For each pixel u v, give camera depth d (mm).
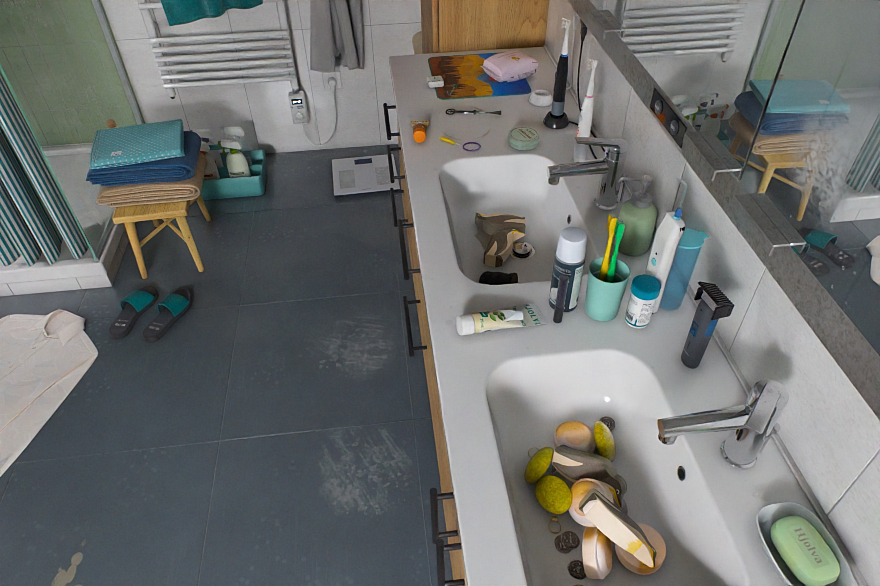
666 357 1097
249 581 1682
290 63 2855
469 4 1939
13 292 2478
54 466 1938
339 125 3165
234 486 1883
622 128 1477
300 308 2418
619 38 1072
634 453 1083
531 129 1609
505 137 1634
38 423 2046
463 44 2020
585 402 1155
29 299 2470
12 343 2300
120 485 1889
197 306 2432
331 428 2027
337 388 2141
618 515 921
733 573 852
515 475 1054
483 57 1977
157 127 2410
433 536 1095
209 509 1833
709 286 989
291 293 2478
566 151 1582
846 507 840
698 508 932
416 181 1494
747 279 1022
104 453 1970
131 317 2359
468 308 1189
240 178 2870
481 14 1964
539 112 1726
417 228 1365
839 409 836
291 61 2830
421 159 1563
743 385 1045
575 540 982
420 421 2041
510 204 1611
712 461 950
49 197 2219
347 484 1883
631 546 909
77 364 2225
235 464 1936
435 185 1481
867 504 801
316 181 3035
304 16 2797
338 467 1924
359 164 3090
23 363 2230
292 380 2167
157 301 2454
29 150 2114
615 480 1002
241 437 2005
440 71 1909
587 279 1243
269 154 3215
